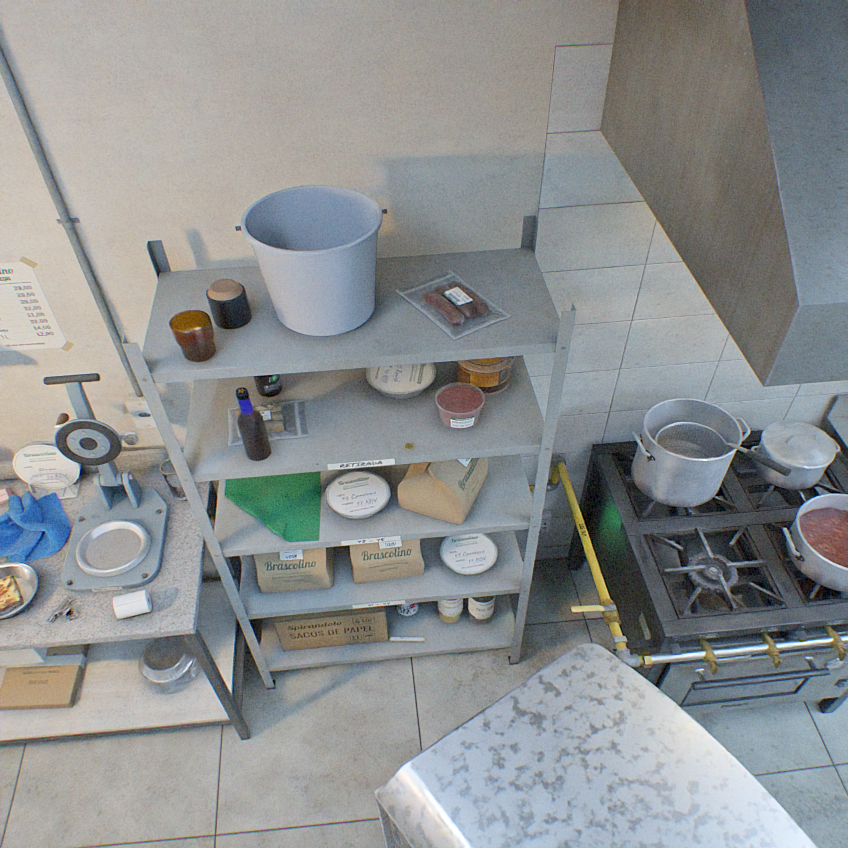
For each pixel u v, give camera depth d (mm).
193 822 2474
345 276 1563
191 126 1683
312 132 1720
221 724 2546
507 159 1815
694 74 1268
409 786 1639
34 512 2211
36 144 1655
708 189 1264
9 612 2025
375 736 2664
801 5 1090
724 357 2377
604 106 1726
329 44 1583
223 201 1825
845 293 1038
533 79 1679
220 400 2047
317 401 2037
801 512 2237
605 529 2683
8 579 2064
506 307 1745
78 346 2108
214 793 2538
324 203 1691
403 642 2730
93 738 2675
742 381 2468
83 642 1982
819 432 2400
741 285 1186
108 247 1887
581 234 1984
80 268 1924
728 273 1224
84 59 1554
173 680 2524
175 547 2166
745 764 2569
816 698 2508
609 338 2268
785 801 2480
